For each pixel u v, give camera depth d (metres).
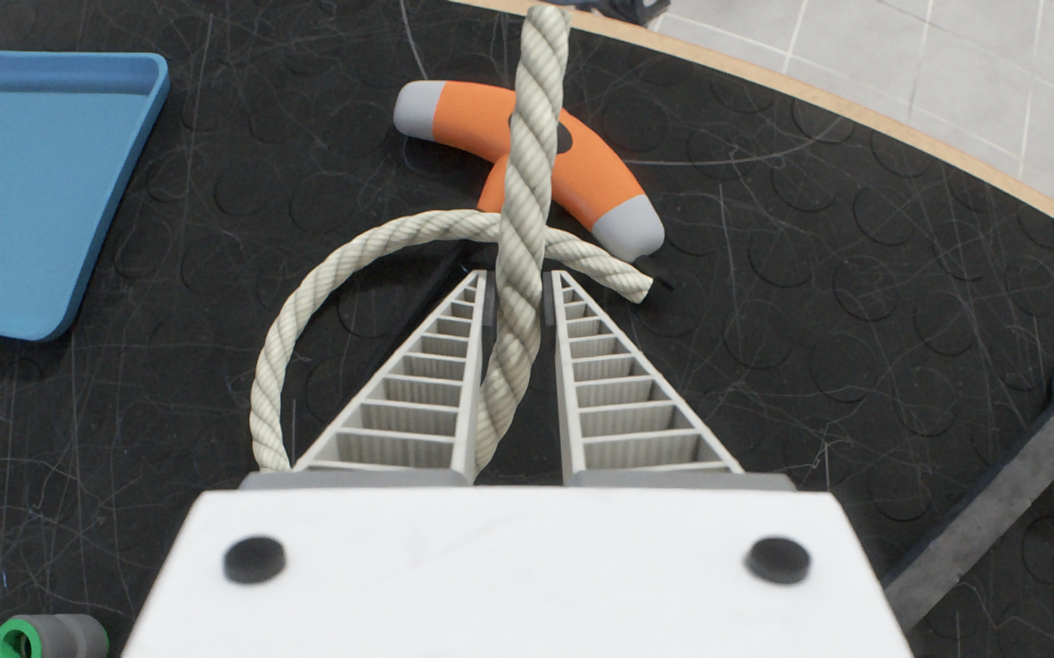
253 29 0.267
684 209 0.272
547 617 0.074
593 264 0.258
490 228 0.254
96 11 0.265
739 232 0.272
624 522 0.085
